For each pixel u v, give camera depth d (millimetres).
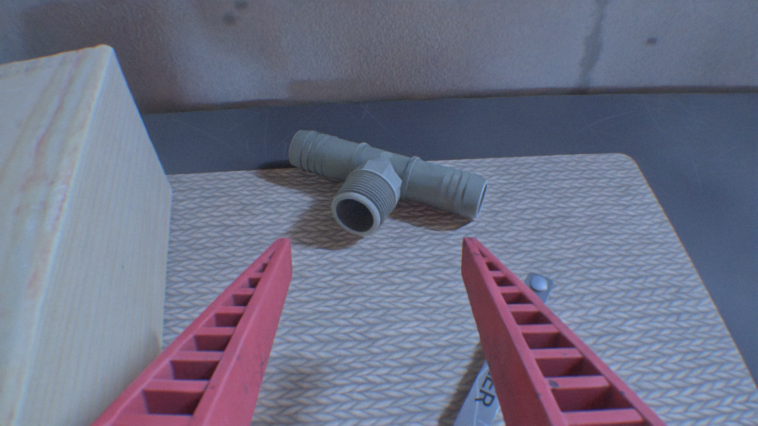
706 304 232
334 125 325
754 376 210
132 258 199
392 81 348
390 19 316
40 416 116
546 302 234
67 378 132
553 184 286
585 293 237
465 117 331
